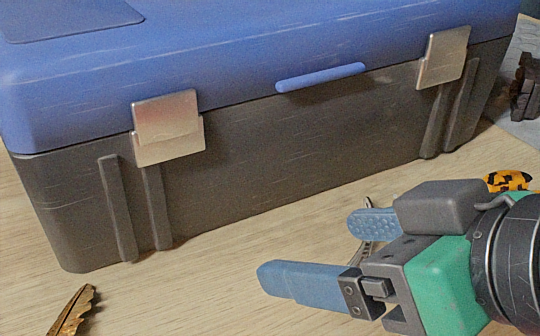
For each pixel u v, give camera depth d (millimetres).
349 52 392
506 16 455
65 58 305
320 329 361
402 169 511
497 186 425
